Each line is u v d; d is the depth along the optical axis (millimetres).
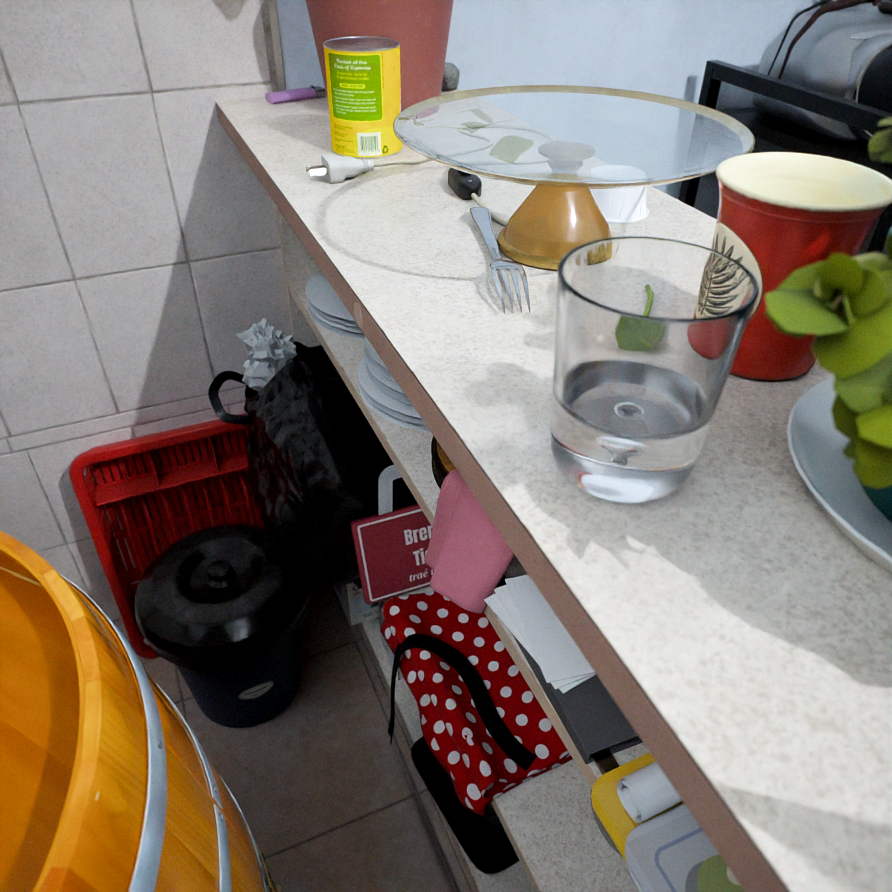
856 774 243
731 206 390
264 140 815
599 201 625
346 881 1033
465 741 783
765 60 1131
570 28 1092
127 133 936
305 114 904
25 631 447
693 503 347
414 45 827
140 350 1106
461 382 429
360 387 878
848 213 359
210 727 1218
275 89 977
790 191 430
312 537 978
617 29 1123
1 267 965
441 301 510
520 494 351
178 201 1007
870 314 228
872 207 359
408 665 892
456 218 633
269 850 1065
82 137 919
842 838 226
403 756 1181
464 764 785
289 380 968
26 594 470
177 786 408
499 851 970
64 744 389
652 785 467
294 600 1090
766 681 270
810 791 238
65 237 976
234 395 1216
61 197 947
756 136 1107
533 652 570
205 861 415
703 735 253
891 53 982
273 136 828
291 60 965
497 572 620
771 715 259
